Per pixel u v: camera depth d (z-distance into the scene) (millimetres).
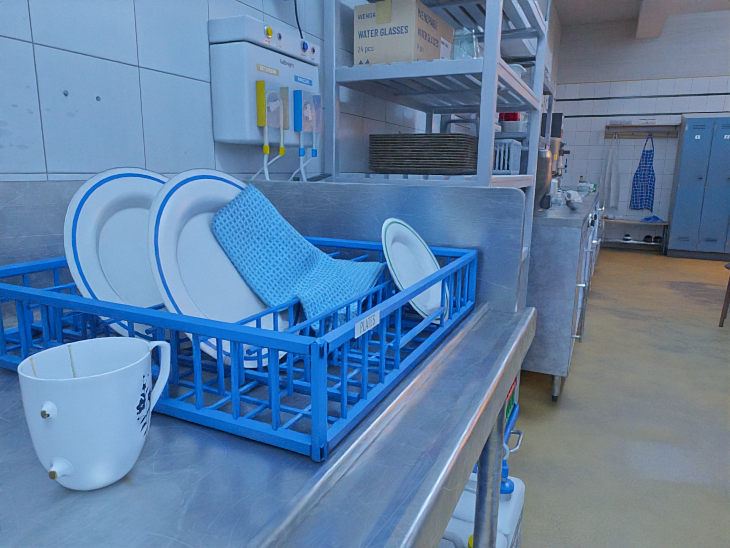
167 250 485
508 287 823
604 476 1879
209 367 541
